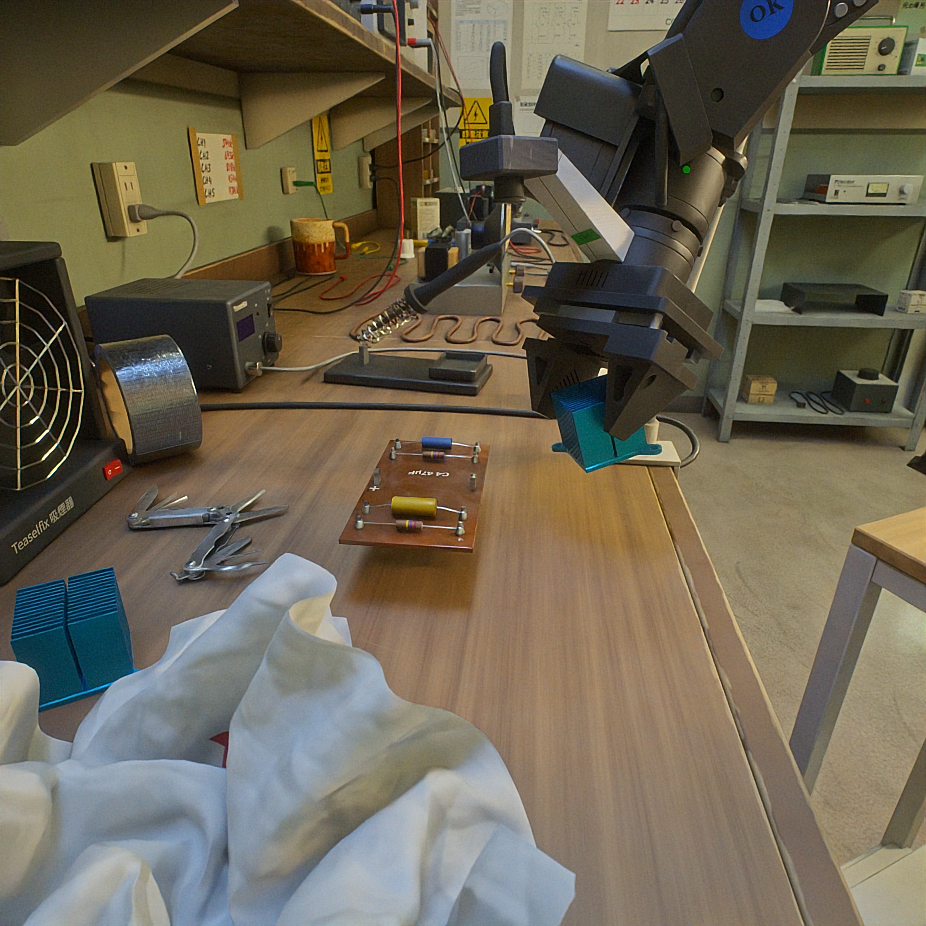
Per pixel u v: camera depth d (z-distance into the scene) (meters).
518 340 0.839
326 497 0.464
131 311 0.634
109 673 0.295
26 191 0.673
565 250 1.658
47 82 0.600
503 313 1.001
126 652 0.295
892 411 2.417
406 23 1.131
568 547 0.407
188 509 0.428
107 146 0.796
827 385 2.611
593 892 0.217
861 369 2.428
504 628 0.337
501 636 0.332
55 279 0.430
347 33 0.752
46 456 0.419
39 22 0.580
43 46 0.588
